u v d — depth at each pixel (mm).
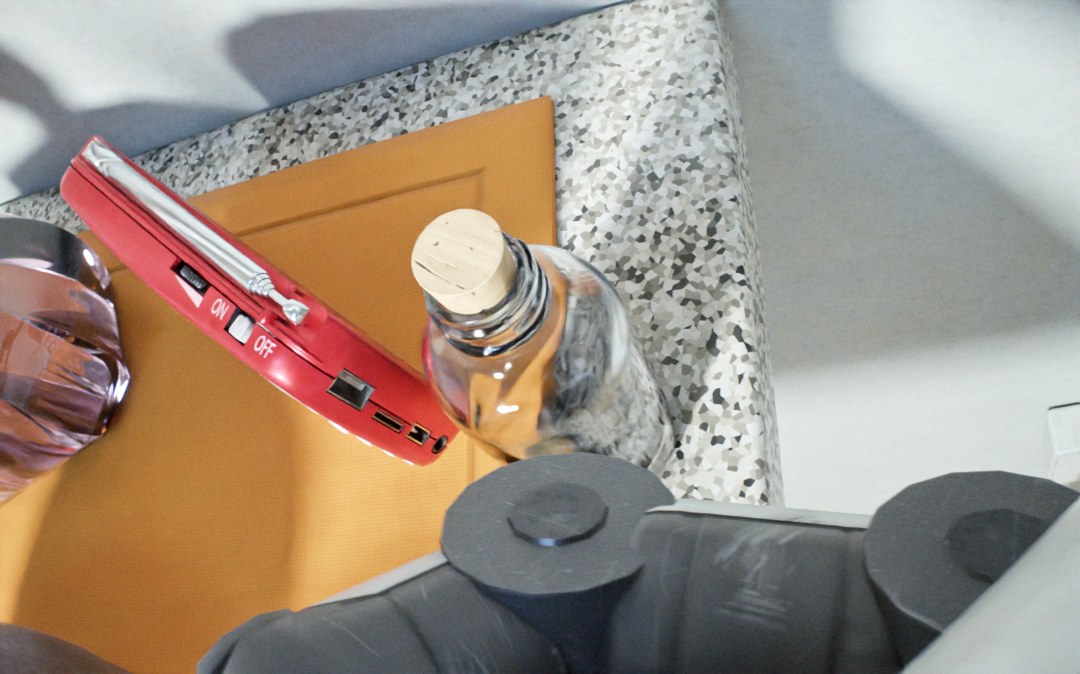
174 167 355
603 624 79
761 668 74
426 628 77
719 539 79
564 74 299
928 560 74
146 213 238
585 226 276
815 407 646
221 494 288
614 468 92
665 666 77
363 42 321
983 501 79
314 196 317
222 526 283
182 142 359
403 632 77
